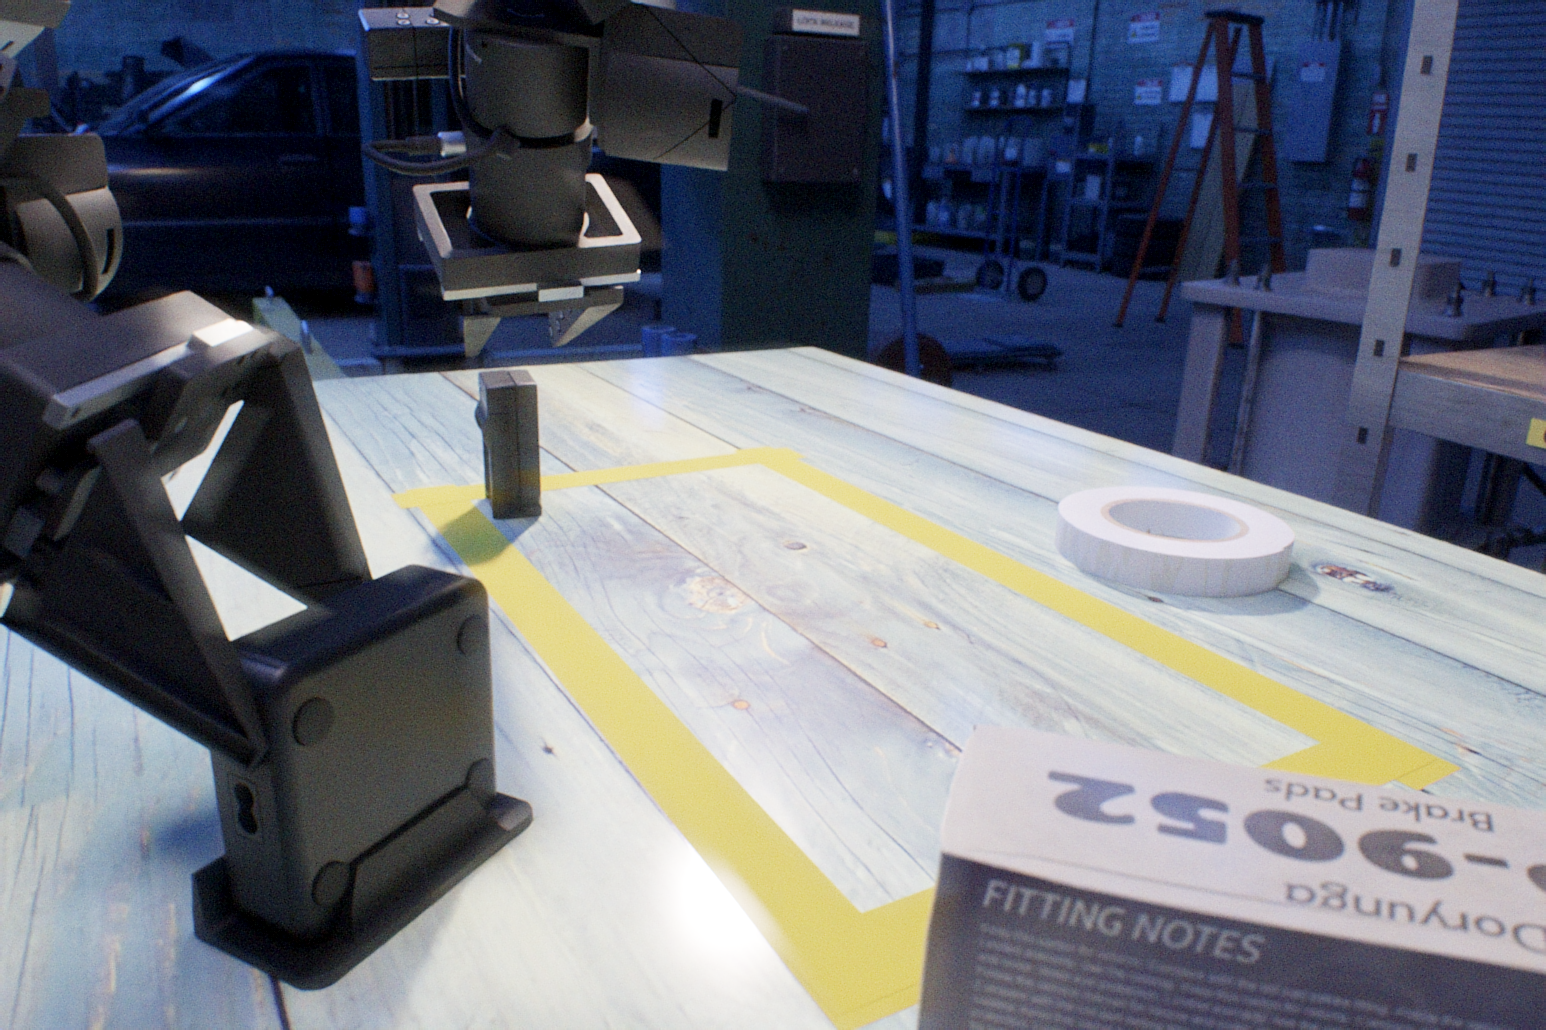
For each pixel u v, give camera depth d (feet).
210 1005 1.040
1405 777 1.494
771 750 1.515
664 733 1.548
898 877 1.263
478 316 1.840
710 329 6.313
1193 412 5.974
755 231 6.121
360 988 1.074
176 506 2.408
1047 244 37.163
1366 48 26.652
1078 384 17.188
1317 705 1.689
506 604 1.958
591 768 1.460
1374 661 1.843
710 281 6.238
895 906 1.214
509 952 1.130
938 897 0.752
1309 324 5.453
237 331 1.140
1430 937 0.669
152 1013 1.025
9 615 0.989
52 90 29.394
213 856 1.260
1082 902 0.717
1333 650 1.881
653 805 1.383
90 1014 1.017
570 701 1.630
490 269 1.789
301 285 19.824
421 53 1.827
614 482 2.674
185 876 1.223
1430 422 2.986
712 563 2.177
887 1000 1.081
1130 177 33.759
